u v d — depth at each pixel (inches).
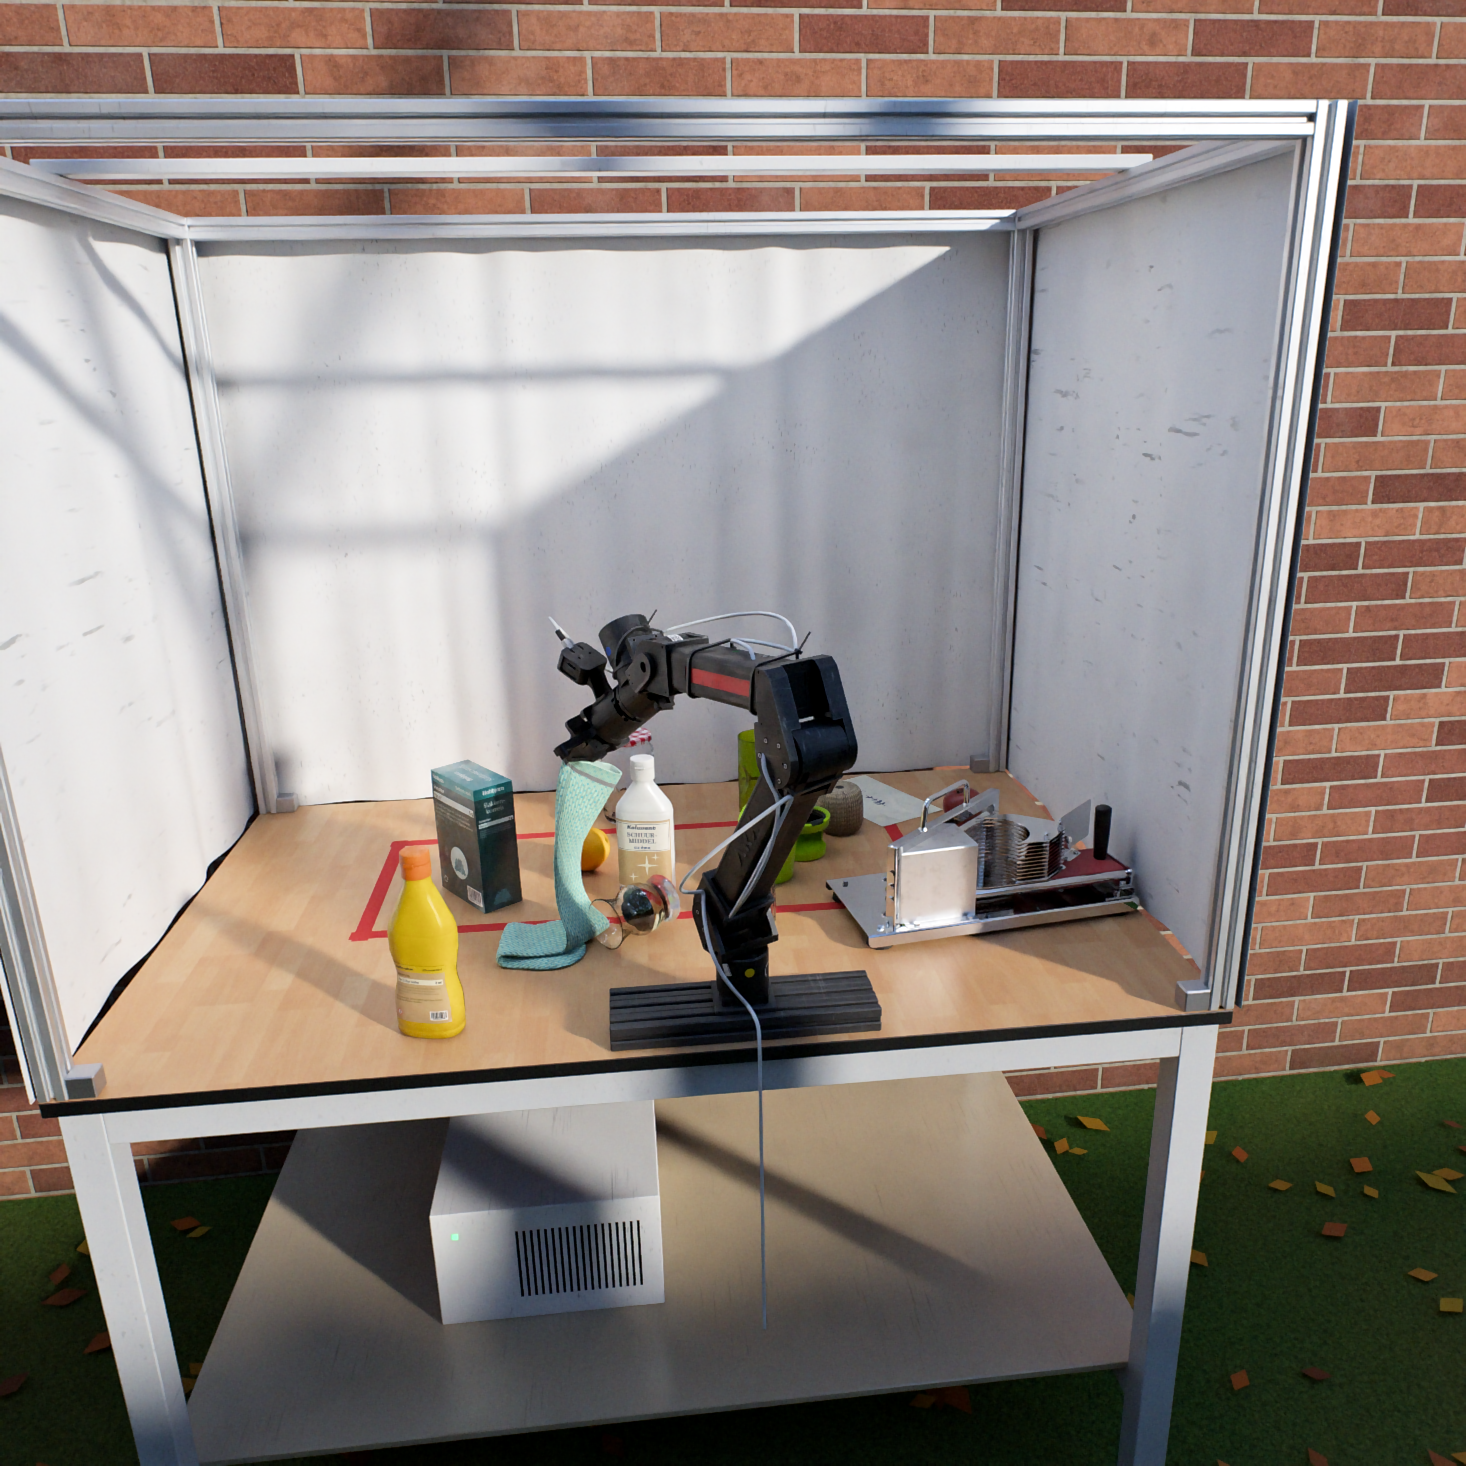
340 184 72.23
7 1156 89.45
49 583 52.94
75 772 54.77
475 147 72.55
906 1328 64.89
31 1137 89.22
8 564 49.55
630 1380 61.96
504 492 76.36
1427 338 84.04
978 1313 65.80
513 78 71.67
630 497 77.19
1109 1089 100.81
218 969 59.11
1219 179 51.84
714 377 75.36
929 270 74.77
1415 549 88.97
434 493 75.83
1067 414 70.61
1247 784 50.41
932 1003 54.65
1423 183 80.64
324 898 66.73
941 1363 62.60
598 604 78.85
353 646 78.27
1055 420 72.33
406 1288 68.44
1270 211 47.98
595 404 74.91
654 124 39.87
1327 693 91.78
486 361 73.81
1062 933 60.94
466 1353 63.87
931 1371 62.12
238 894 67.47
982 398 77.69
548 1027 53.35
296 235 68.88
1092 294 65.62
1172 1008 53.81
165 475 66.76
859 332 75.65
